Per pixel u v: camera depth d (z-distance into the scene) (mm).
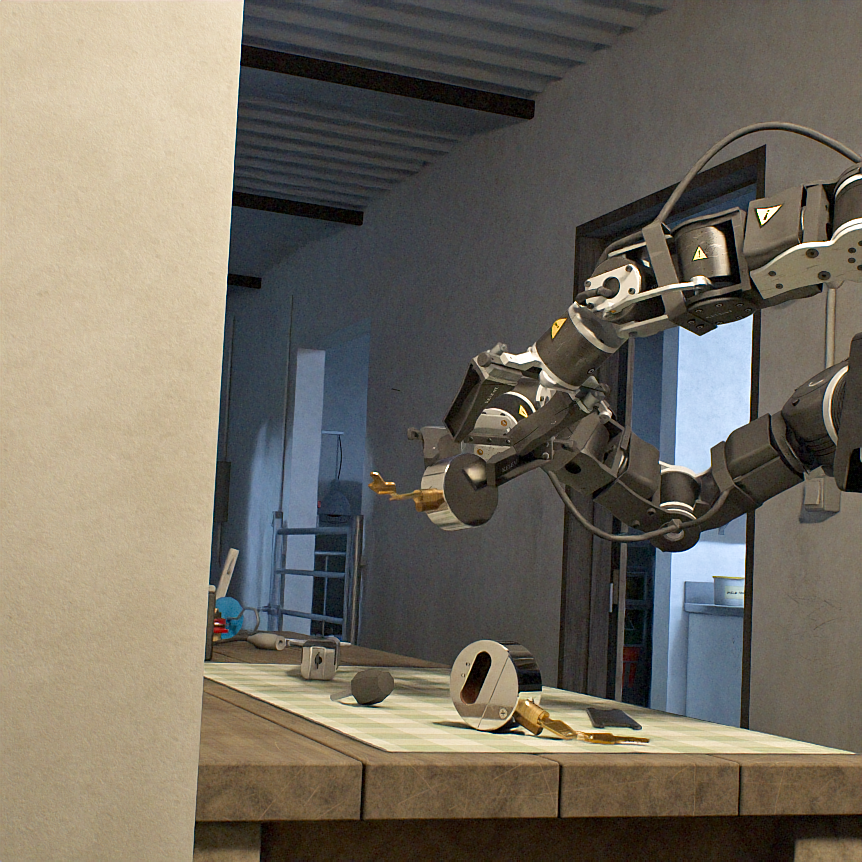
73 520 837
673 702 7050
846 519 3503
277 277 8693
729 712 6700
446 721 1326
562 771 1090
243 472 9120
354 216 7204
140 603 847
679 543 1711
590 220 4894
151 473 853
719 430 7222
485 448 1596
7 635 822
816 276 1238
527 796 1079
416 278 6437
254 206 7042
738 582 6917
